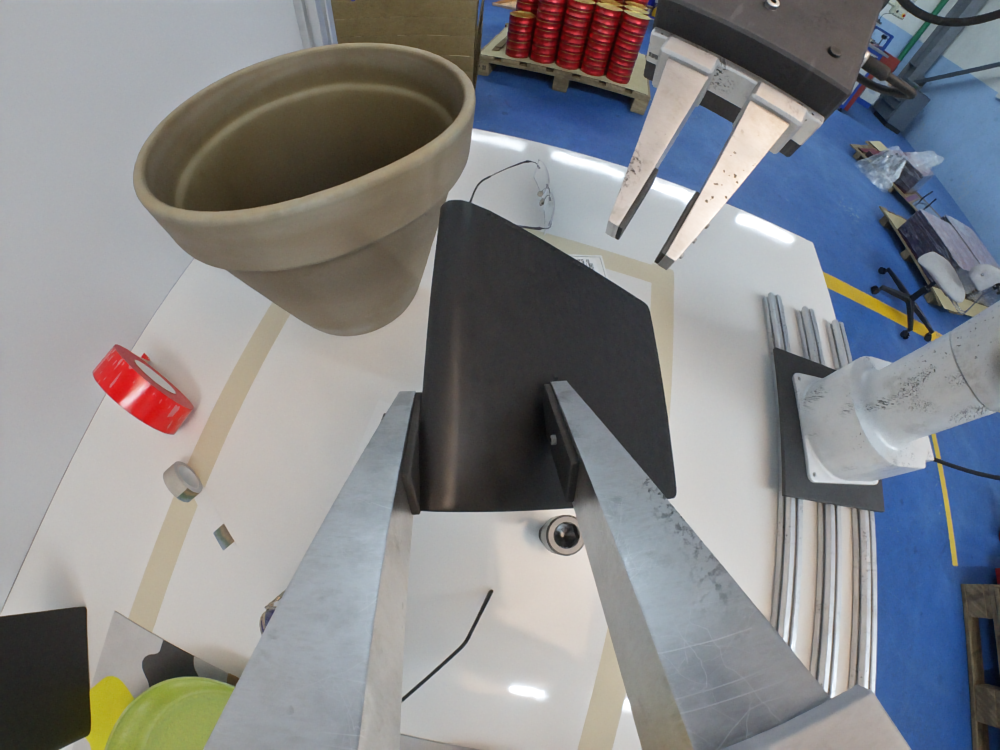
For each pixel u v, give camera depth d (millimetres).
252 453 296
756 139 125
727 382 387
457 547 286
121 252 279
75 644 174
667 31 132
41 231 192
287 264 188
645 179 135
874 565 279
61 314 227
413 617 255
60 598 195
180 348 331
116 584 216
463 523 296
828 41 101
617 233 144
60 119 177
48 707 133
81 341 254
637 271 445
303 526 276
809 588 285
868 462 268
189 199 218
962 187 2958
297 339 354
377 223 196
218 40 291
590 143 1874
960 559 983
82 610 193
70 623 178
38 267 197
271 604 219
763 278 477
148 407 232
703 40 125
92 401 276
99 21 171
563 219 473
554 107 2036
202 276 375
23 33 127
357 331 346
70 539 221
